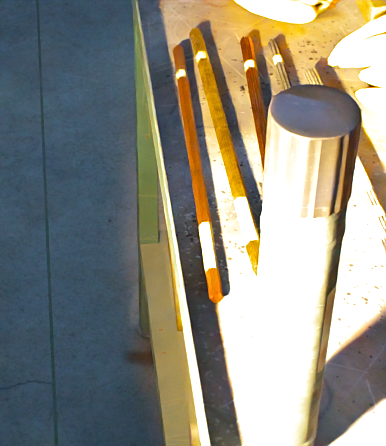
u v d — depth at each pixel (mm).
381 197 1310
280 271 869
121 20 3049
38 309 2273
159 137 1335
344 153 793
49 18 3050
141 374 2155
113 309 2277
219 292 1177
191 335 1109
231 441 1055
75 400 2107
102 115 2741
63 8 3088
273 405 971
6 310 2269
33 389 2124
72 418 2077
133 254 2393
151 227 2041
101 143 2663
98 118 2732
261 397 975
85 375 2151
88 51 2939
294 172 801
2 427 2059
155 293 1975
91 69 2880
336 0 1595
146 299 1972
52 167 2596
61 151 2638
